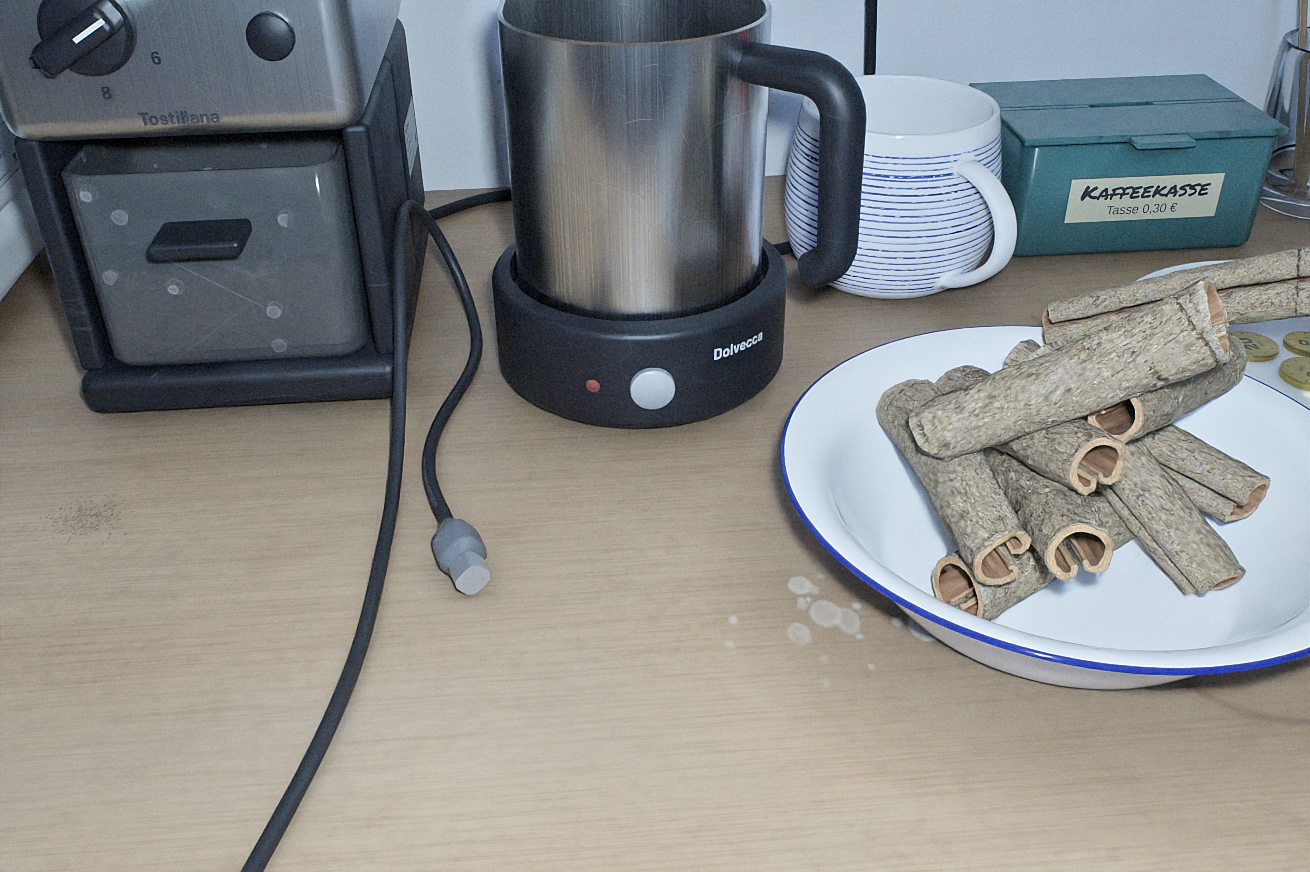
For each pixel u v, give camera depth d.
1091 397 0.346
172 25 0.406
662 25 0.490
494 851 0.313
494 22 0.645
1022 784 0.328
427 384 0.510
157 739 0.346
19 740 0.347
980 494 0.361
